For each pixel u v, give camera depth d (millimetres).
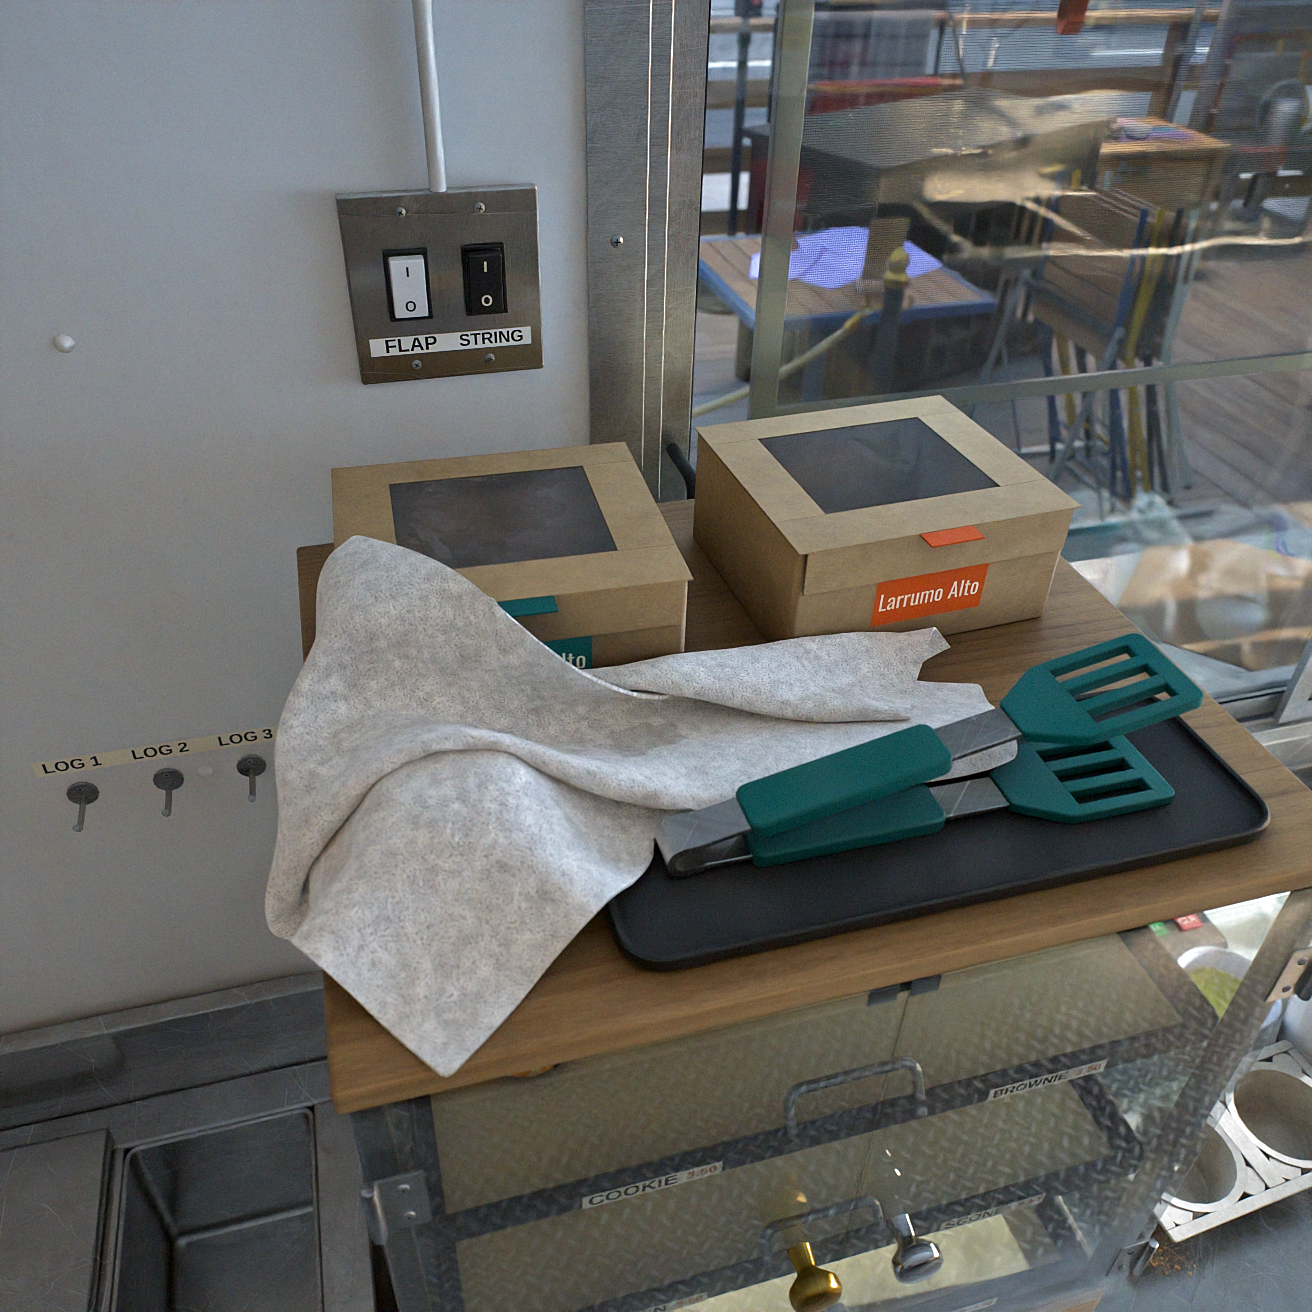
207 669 803
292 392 702
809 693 575
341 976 438
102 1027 954
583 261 703
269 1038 1012
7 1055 934
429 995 445
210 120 603
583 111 651
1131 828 528
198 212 628
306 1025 1015
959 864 508
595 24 623
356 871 452
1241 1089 944
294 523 755
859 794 491
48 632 753
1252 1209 844
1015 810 531
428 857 454
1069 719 502
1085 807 528
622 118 656
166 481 713
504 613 525
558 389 749
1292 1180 862
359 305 673
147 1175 999
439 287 679
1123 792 547
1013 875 503
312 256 658
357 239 650
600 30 625
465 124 638
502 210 663
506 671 542
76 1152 952
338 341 691
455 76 622
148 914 925
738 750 548
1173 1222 837
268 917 523
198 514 732
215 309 660
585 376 749
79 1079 975
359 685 541
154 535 733
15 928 895
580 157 666
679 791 513
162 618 769
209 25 578
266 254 650
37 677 770
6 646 750
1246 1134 892
